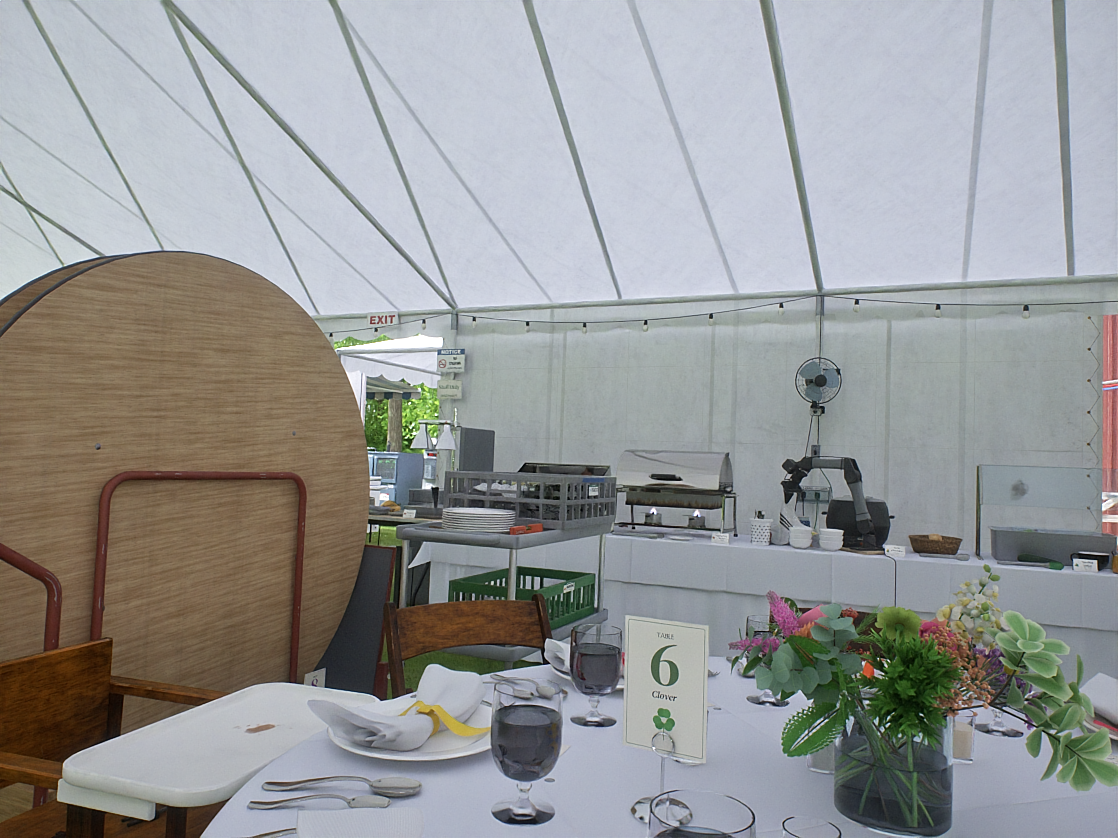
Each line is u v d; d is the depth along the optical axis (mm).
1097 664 3469
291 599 2695
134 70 4881
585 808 911
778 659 838
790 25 3792
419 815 764
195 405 2333
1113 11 3418
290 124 5088
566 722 1211
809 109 4243
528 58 4231
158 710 2230
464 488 3097
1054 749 791
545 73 4306
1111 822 928
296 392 2708
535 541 2623
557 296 6524
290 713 1307
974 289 5355
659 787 979
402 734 992
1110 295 5036
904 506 5455
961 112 4060
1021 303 5236
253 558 2541
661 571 4270
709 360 6077
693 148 4648
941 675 805
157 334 2216
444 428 5373
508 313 6807
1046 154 4213
